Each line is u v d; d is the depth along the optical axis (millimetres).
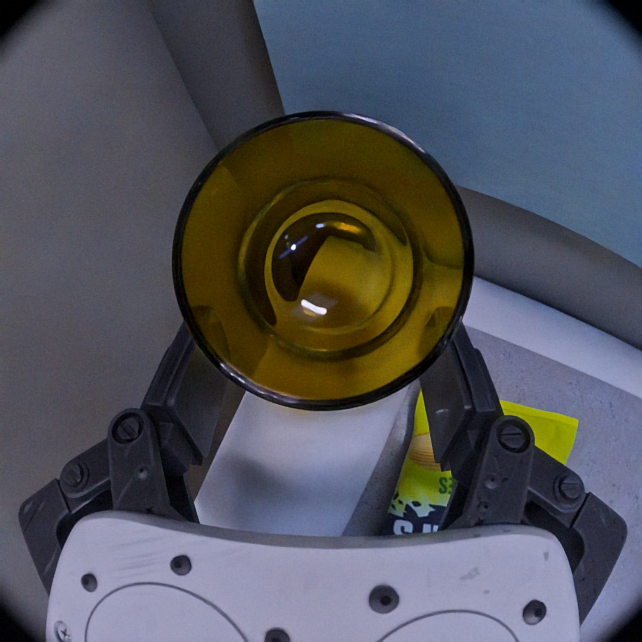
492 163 123
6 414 124
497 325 218
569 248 162
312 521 188
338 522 186
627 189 87
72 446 182
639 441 159
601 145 81
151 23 117
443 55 87
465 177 138
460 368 79
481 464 60
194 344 88
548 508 55
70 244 147
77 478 59
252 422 218
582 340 201
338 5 81
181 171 208
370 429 206
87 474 61
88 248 161
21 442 136
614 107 63
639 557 116
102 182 152
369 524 181
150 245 209
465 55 82
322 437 208
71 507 56
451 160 133
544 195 121
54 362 157
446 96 104
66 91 99
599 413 177
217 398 104
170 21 118
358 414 211
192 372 85
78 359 177
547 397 191
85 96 112
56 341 156
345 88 120
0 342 116
